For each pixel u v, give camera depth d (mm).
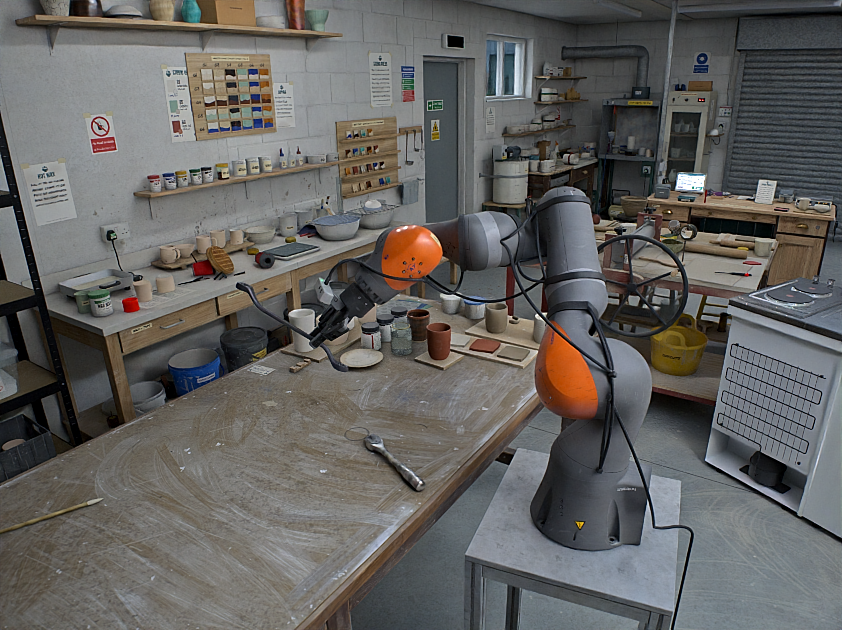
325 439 1627
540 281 1362
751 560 2367
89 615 1074
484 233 1365
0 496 1403
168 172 3485
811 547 2416
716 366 3511
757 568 2325
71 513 1346
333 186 4694
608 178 8545
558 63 7818
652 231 3614
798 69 6811
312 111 4350
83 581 1153
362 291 1371
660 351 3402
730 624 2082
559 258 1350
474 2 5831
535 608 2188
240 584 1148
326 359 2106
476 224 1371
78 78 2950
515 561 1262
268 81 3937
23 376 2780
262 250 3744
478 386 1895
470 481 1584
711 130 7156
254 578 1162
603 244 3154
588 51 7646
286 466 1513
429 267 1352
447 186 6449
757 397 2644
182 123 3494
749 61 7071
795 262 5141
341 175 4720
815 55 6675
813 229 4976
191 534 1281
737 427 2764
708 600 2189
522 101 7144
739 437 2765
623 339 3913
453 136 6358
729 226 5932
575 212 1359
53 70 2843
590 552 1280
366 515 1334
